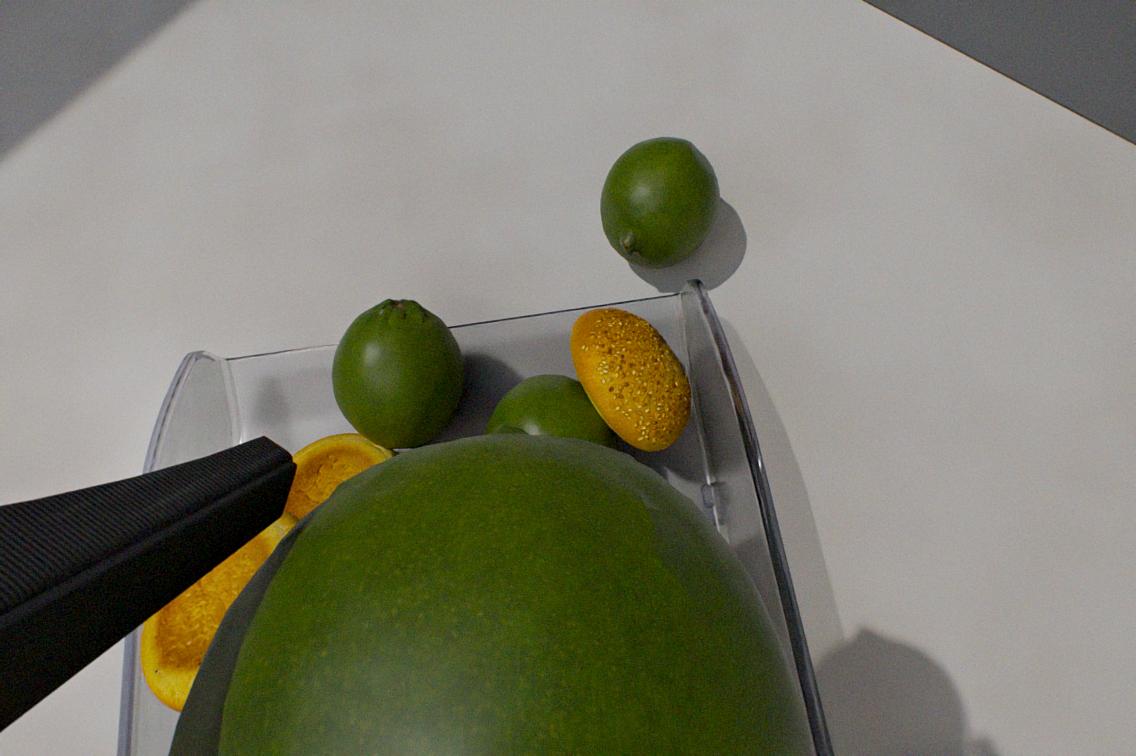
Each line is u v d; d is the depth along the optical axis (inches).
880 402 13.48
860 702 11.78
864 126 15.57
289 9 17.50
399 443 11.78
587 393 11.14
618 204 12.87
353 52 16.94
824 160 15.32
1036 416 13.25
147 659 9.32
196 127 16.42
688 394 11.61
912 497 12.86
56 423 14.12
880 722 11.67
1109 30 13.71
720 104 15.94
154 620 9.62
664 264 13.48
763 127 15.68
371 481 2.36
